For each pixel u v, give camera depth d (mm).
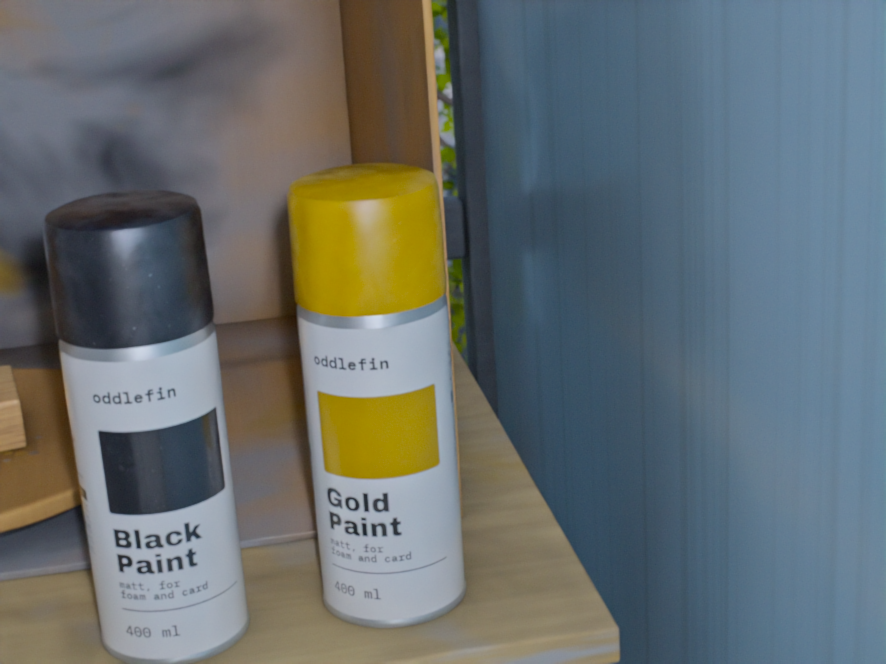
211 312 668
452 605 722
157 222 634
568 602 723
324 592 731
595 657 703
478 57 1143
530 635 698
